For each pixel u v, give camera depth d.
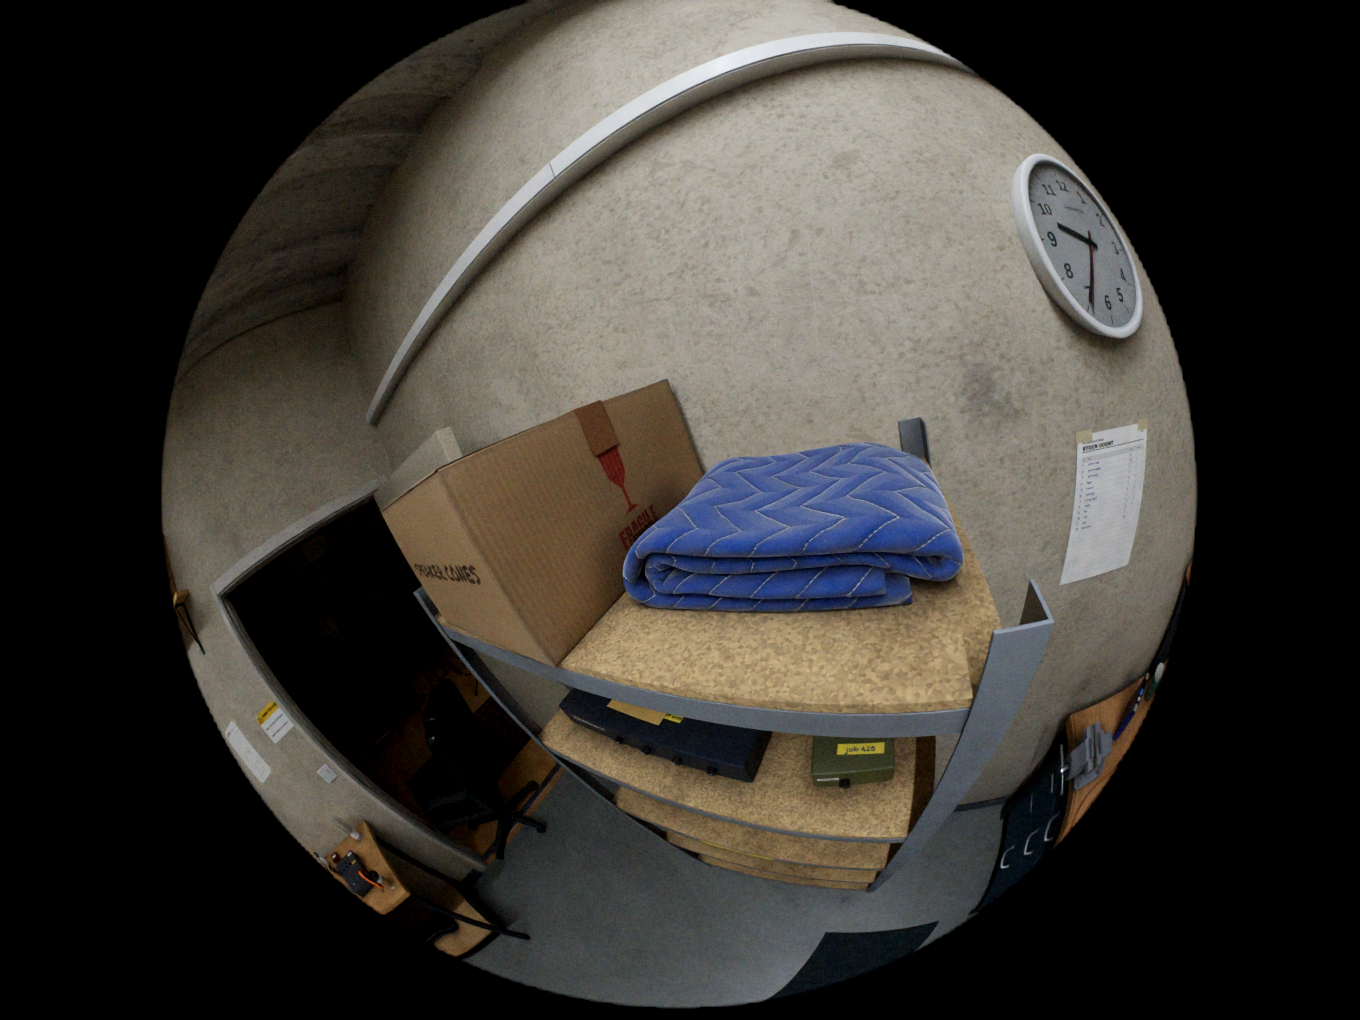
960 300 0.331
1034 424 0.341
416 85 0.241
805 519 0.269
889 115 0.230
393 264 0.772
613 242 0.502
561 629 0.319
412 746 2.155
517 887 0.938
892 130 0.244
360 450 1.212
